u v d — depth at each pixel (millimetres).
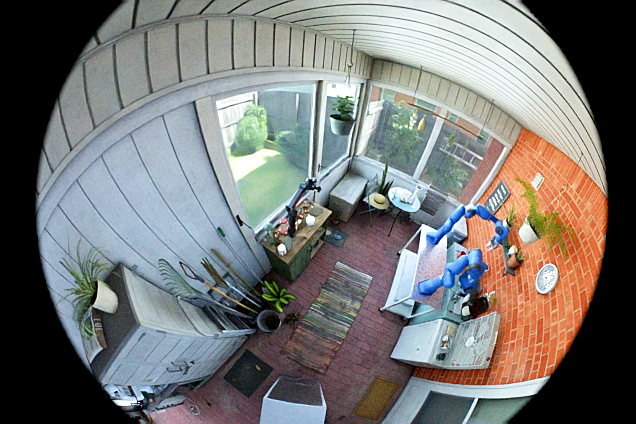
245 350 1342
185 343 526
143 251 550
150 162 481
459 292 1057
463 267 881
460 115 1527
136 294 374
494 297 751
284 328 1642
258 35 520
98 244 248
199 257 1004
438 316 1171
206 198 904
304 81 1150
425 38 457
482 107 1213
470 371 470
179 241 801
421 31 392
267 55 661
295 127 1450
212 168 858
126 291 307
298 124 1463
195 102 542
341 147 2636
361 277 2216
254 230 1635
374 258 2457
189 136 626
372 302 1953
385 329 1666
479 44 213
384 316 1801
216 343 849
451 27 222
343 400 957
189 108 544
